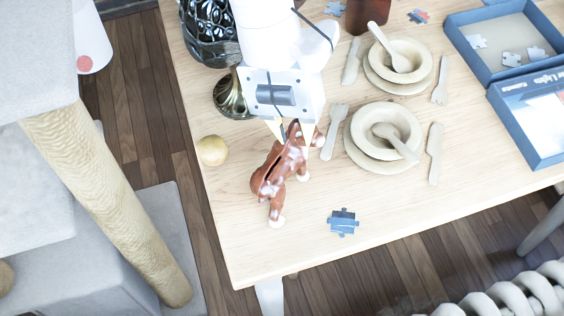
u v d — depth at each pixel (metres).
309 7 0.991
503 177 0.766
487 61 0.897
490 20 0.957
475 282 1.416
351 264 1.465
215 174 0.789
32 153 0.874
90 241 1.066
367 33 0.946
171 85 1.864
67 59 0.574
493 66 0.890
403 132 0.796
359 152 0.787
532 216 1.520
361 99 0.859
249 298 1.421
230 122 0.843
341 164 0.791
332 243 0.720
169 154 1.698
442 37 0.936
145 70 1.912
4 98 0.542
